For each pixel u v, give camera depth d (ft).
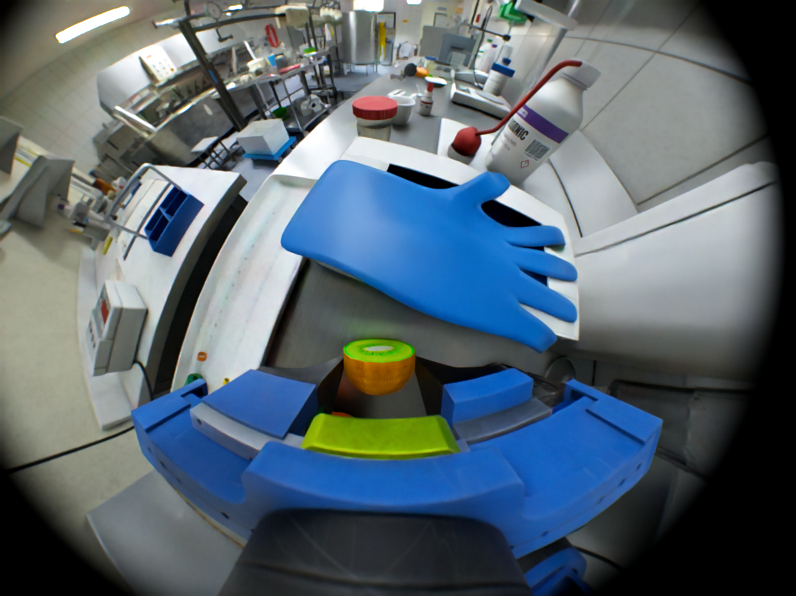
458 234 0.286
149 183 1.055
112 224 0.334
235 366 0.365
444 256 0.260
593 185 0.404
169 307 0.547
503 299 0.221
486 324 0.209
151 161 5.911
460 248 0.266
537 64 0.681
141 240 0.720
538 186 0.626
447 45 2.346
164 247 0.574
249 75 3.340
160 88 4.084
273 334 0.385
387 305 0.449
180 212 0.624
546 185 0.631
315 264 0.510
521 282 0.229
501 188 0.320
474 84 1.473
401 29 9.053
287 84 11.421
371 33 7.037
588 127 0.394
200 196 0.811
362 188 0.327
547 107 0.241
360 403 0.334
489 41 1.299
